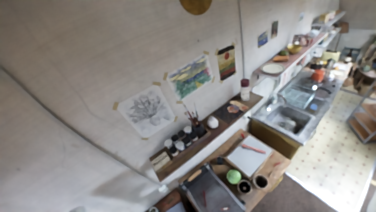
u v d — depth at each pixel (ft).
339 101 6.989
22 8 0.847
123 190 2.721
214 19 2.153
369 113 4.486
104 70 1.573
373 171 3.950
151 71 1.950
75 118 1.590
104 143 1.997
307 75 5.621
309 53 5.943
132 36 1.587
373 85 4.192
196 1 1.800
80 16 1.179
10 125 1.119
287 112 4.723
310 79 4.942
